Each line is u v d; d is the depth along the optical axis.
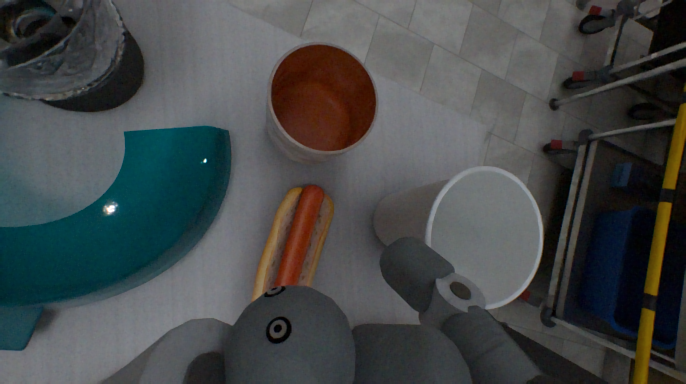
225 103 0.256
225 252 0.251
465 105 1.433
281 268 0.235
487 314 0.083
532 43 1.569
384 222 0.254
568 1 1.649
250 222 0.258
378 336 0.056
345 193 0.284
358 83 0.230
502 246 0.214
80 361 0.221
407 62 1.350
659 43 1.371
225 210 0.253
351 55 0.206
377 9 1.317
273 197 0.264
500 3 1.517
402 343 0.053
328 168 0.280
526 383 0.067
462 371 0.050
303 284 0.242
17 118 0.217
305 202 0.234
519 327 1.473
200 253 0.246
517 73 1.534
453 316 0.083
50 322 0.217
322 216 0.246
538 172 1.549
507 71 1.515
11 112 0.216
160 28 0.244
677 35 1.404
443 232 0.275
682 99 1.068
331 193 0.280
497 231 0.221
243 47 0.262
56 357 0.218
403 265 0.097
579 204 1.339
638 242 1.437
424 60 1.376
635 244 1.431
